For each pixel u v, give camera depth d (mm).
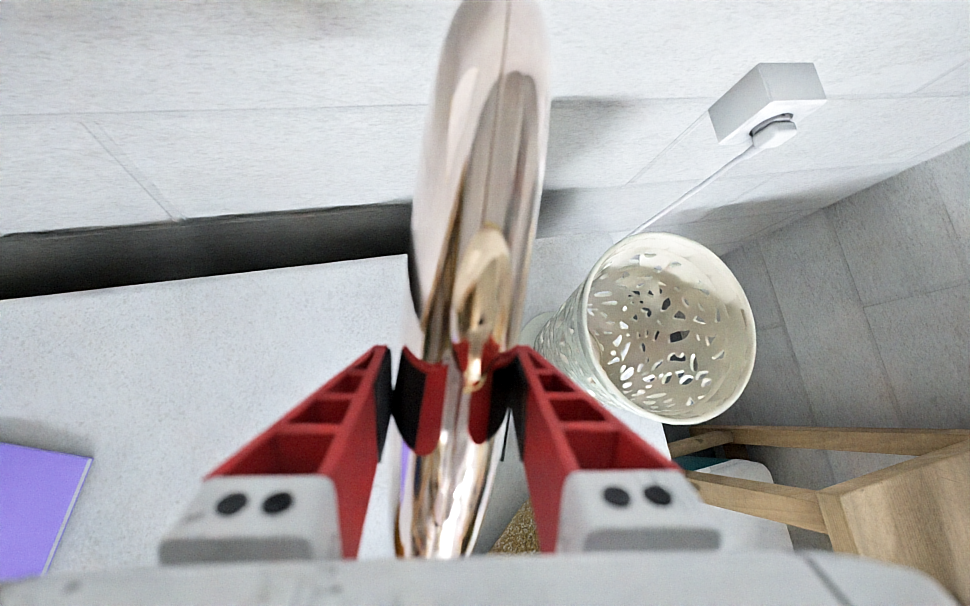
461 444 110
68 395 430
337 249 709
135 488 426
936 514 601
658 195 765
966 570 593
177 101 349
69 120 346
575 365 378
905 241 924
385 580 50
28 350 431
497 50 99
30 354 430
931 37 472
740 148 646
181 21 286
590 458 91
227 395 462
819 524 649
